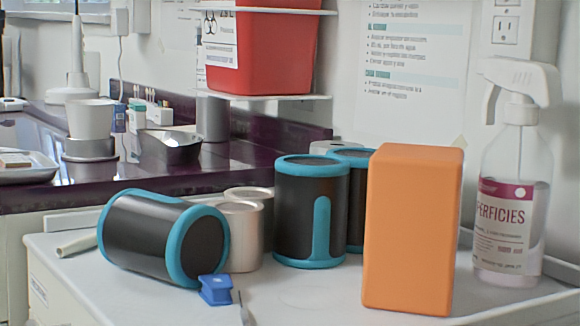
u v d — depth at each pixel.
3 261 0.871
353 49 1.068
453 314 0.666
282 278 0.743
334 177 0.758
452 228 0.638
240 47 1.039
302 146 1.134
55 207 0.892
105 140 1.045
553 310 0.661
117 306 0.657
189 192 0.986
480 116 0.874
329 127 1.131
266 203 0.805
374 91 1.034
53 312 0.783
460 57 0.893
